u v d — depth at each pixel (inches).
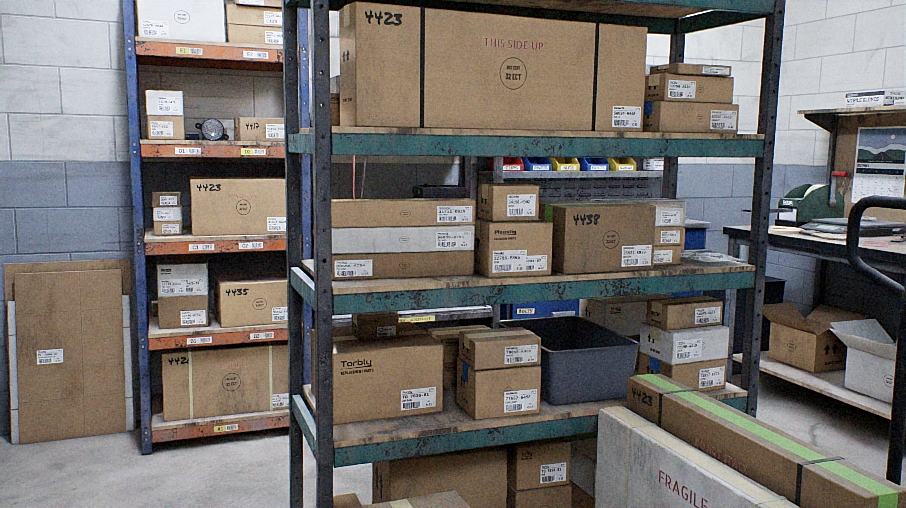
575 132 82.66
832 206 162.61
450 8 94.99
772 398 161.60
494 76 80.30
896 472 74.88
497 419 84.46
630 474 78.98
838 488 59.41
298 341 93.30
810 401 160.19
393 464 86.53
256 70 142.71
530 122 82.78
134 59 120.10
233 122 143.34
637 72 87.72
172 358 129.51
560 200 168.76
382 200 80.30
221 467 123.90
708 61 178.45
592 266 86.28
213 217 128.38
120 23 134.73
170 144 123.55
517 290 82.68
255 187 129.87
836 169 168.12
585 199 170.93
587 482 94.73
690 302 94.45
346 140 74.05
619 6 97.61
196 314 130.62
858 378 142.80
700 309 94.61
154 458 127.26
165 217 128.23
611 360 90.31
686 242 161.29
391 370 83.64
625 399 91.76
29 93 131.33
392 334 87.55
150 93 123.90
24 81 130.86
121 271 139.39
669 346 92.60
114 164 137.25
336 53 148.33
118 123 136.62
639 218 87.63
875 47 159.50
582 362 89.02
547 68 82.80
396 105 76.24
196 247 126.96
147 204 139.99
